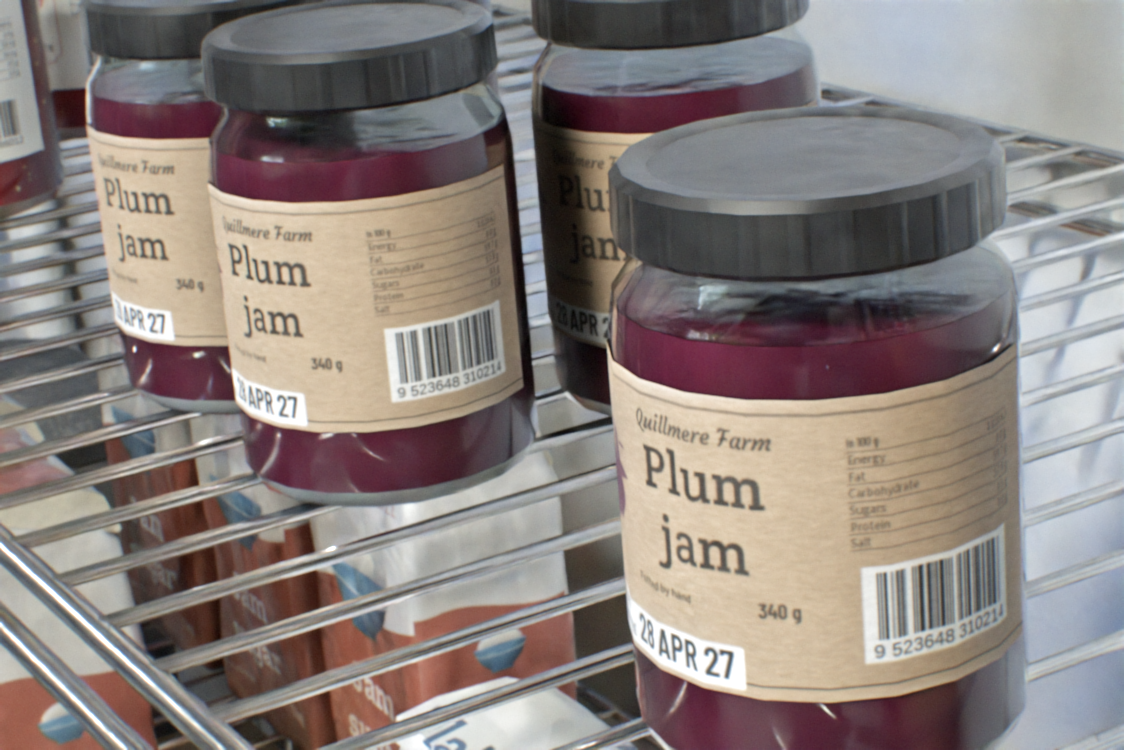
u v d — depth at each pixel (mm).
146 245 614
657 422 406
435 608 1022
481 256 547
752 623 406
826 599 400
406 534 549
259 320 549
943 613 406
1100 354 866
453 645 494
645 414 407
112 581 1011
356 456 550
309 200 532
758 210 384
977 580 409
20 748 1007
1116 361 859
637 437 412
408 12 564
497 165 549
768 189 393
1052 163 864
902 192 385
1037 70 859
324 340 542
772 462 395
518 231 565
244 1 594
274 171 534
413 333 542
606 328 587
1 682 996
